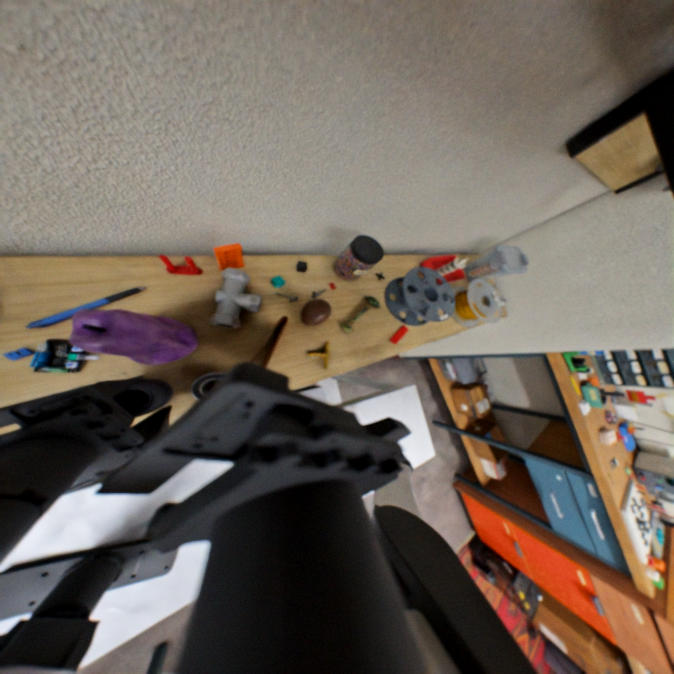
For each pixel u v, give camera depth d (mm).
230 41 126
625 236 503
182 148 178
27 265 231
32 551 244
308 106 170
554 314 669
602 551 946
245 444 70
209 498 56
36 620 184
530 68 183
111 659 717
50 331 231
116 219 234
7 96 126
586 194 486
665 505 1089
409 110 193
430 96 186
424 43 149
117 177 189
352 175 255
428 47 152
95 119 146
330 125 189
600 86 217
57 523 256
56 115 139
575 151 283
